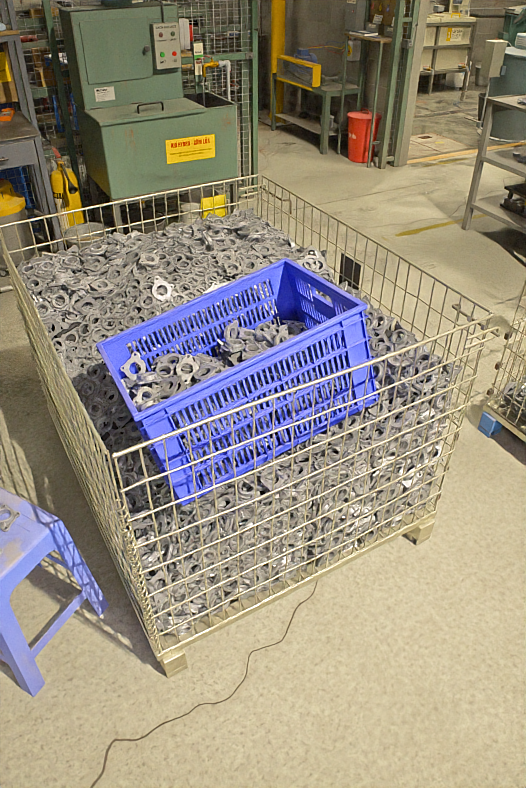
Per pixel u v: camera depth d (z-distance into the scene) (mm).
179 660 1562
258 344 1625
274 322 1928
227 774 1401
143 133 3075
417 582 1833
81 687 1567
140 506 1637
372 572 1863
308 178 4800
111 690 1562
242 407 1142
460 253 3701
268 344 1638
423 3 4283
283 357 1343
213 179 3430
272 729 1486
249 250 1989
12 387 2608
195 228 2019
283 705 1535
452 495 2117
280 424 1447
